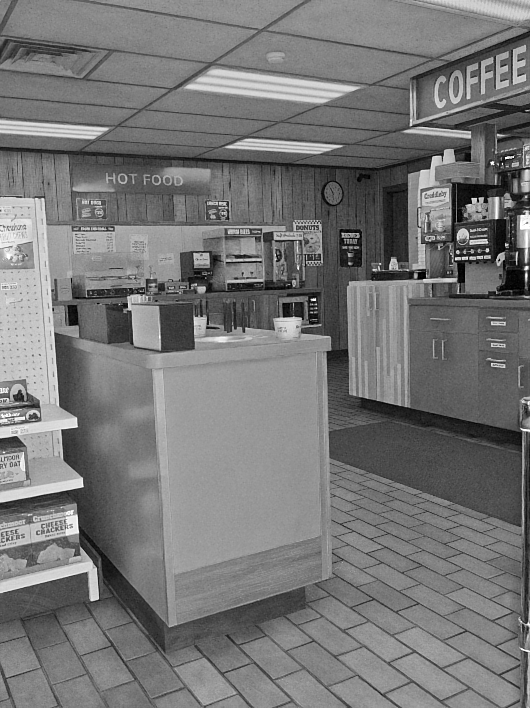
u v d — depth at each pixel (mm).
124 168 6957
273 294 7192
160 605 1950
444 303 4353
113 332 2137
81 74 4234
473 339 4197
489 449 3983
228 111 5326
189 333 1863
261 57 4031
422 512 3007
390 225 8532
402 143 6963
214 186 7492
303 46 3863
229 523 1970
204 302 6726
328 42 3802
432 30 3686
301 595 2170
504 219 4168
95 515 2490
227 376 1927
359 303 5147
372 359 5071
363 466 3732
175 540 1889
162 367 1807
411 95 4566
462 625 2047
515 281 4186
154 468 1890
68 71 4186
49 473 2328
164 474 1855
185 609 1921
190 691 1770
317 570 2141
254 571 2025
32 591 2193
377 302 4962
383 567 2466
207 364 1893
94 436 2404
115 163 6927
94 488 2468
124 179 6966
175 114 5360
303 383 2058
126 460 2106
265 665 1875
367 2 3268
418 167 5317
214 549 1953
